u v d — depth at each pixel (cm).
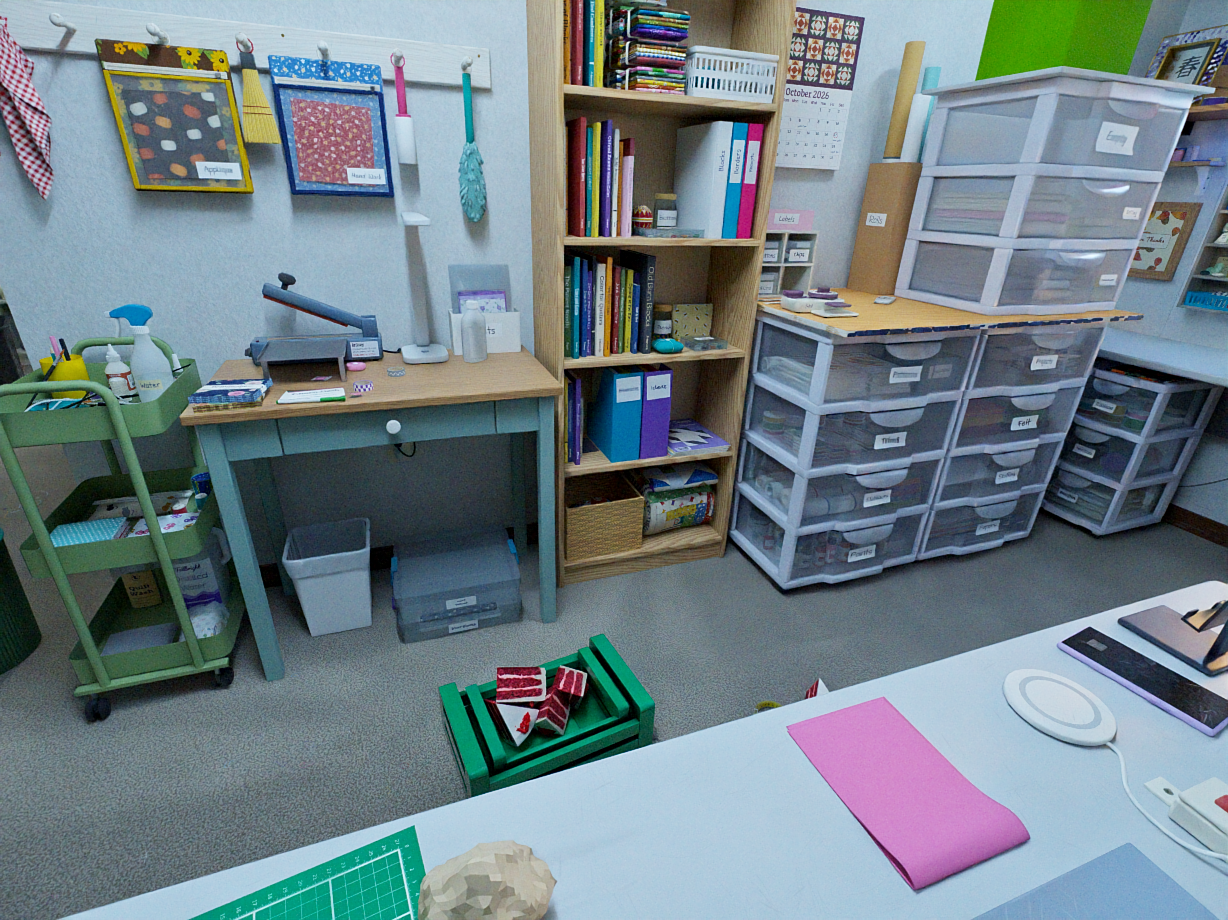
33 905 108.2
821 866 47.1
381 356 167.3
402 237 168.3
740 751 56.7
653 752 56.3
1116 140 163.6
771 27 157.7
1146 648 71.7
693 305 198.9
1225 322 229.2
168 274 153.3
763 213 170.3
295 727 145.3
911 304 193.1
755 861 47.3
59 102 133.9
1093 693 64.8
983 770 55.6
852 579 209.0
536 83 154.5
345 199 159.9
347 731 144.7
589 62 147.5
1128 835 50.2
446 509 206.7
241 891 44.2
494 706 135.9
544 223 163.1
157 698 152.1
